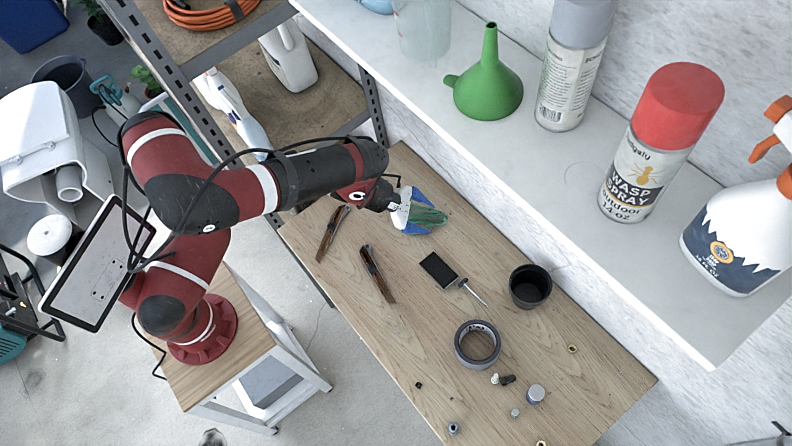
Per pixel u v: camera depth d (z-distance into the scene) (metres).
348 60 1.429
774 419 0.840
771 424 0.857
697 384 0.975
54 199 2.465
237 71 1.555
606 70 0.658
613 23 0.602
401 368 1.177
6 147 2.279
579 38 0.544
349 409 1.978
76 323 0.989
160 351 1.438
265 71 1.539
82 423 2.097
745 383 0.843
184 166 0.787
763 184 0.458
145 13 1.063
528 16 0.714
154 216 2.528
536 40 0.732
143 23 0.875
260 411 1.873
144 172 0.789
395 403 1.965
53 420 2.120
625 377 1.103
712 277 0.555
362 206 1.182
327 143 1.411
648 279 0.578
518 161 0.673
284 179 0.872
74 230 0.929
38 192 2.378
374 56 0.796
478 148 0.691
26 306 2.315
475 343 1.180
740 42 0.493
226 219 0.810
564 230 0.619
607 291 1.036
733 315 0.548
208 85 1.394
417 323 1.220
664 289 0.571
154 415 2.072
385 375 2.019
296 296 2.227
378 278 1.280
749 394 0.854
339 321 2.148
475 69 0.687
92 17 3.100
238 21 1.011
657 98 0.448
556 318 1.181
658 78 0.457
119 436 2.052
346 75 1.486
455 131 0.709
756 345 0.759
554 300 1.201
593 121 0.686
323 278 1.308
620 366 1.114
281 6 1.025
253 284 2.282
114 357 2.212
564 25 0.541
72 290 0.962
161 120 0.823
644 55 0.594
